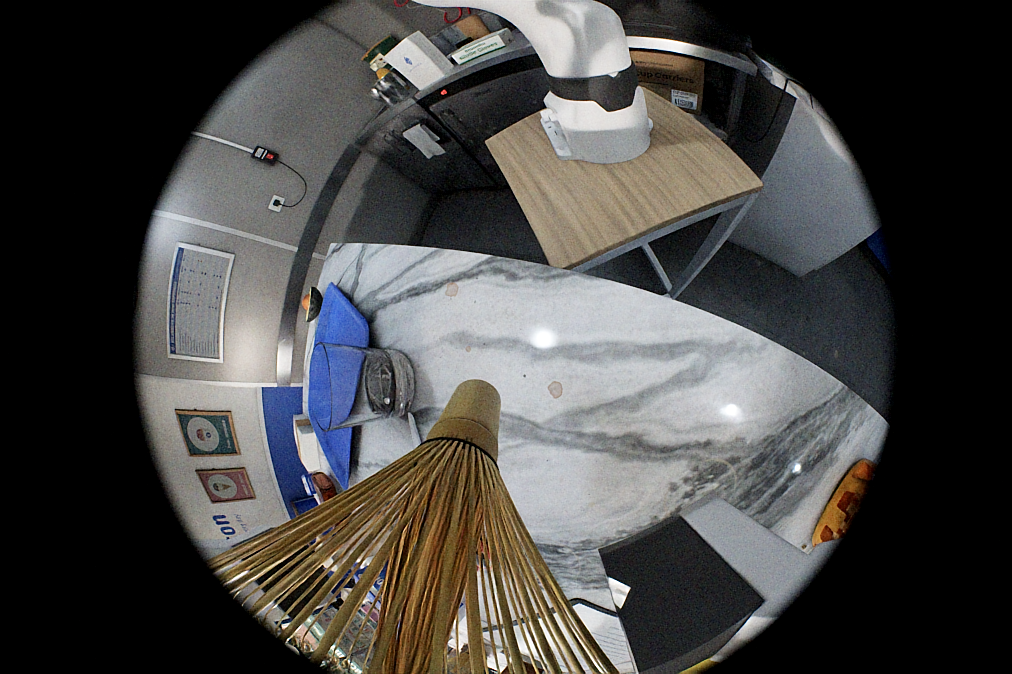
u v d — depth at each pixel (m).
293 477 1.019
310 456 0.383
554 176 0.284
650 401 0.127
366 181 1.052
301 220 0.804
